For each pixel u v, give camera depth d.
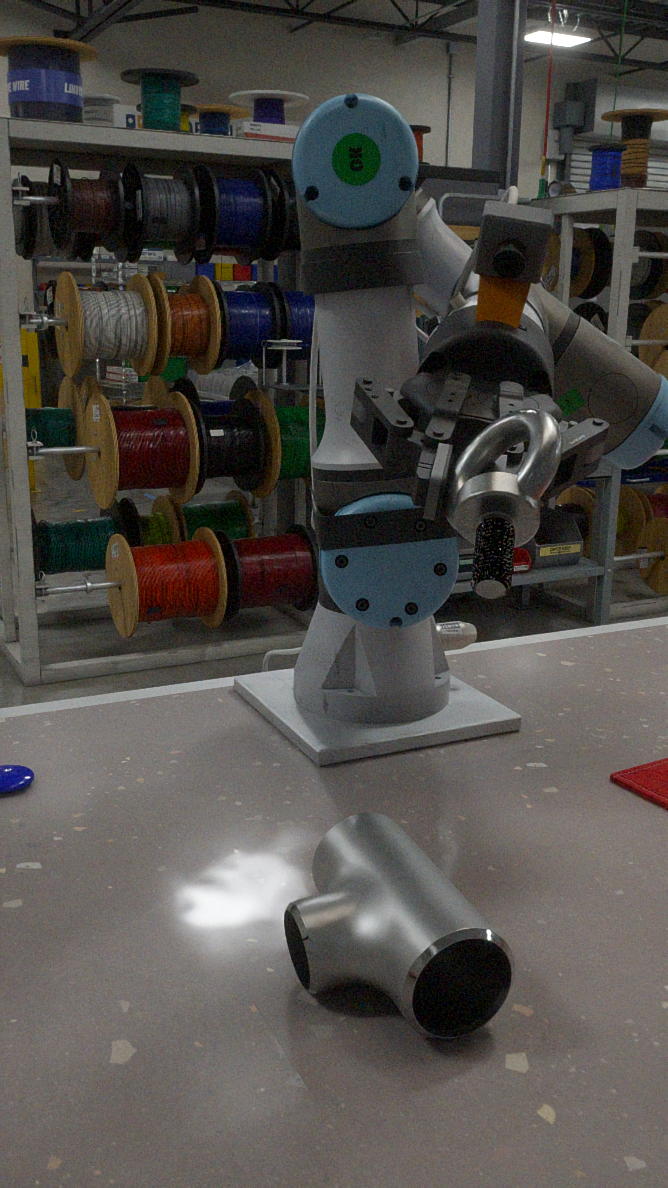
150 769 0.785
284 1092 0.467
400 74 11.062
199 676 3.588
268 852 0.670
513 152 4.271
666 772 0.783
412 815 0.721
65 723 0.867
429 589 0.700
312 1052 0.492
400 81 11.080
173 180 3.289
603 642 1.097
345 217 0.647
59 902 0.611
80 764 0.791
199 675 3.597
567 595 4.659
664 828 0.708
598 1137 0.445
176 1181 0.419
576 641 1.099
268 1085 0.471
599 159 4.053
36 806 0.725
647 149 4.273
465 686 0.926
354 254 0.662
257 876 0.642
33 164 3.712
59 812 0.717
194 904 0.611
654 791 0.752
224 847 0.675
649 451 0.695
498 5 4.097
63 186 3.131
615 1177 0.424
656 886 0.638
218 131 3.799
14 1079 0.472
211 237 3.319
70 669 3.518
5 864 0.651
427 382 0.564
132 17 9.112
